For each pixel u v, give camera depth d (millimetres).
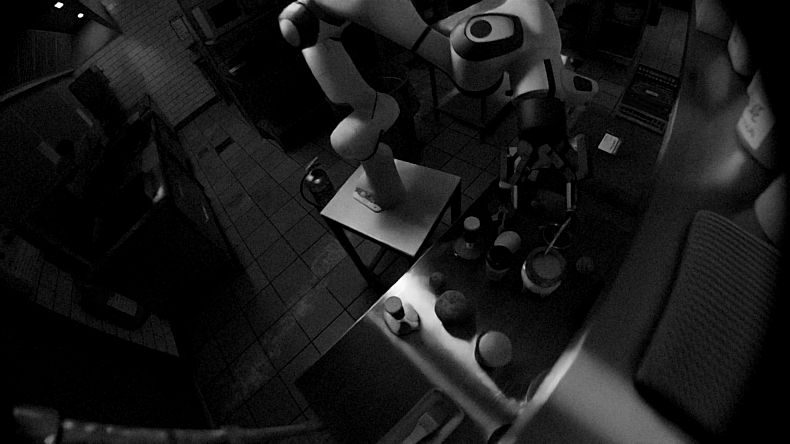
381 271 1793
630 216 607
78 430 163
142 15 3154
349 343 688
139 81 3671
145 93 3841
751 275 101
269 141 3199
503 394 527
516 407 503
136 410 1055
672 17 3038
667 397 91
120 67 3342
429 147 2374
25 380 614
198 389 1590
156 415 1148
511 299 643
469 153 2209
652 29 2868
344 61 645
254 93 2898
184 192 1933
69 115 2221
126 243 1377
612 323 132
